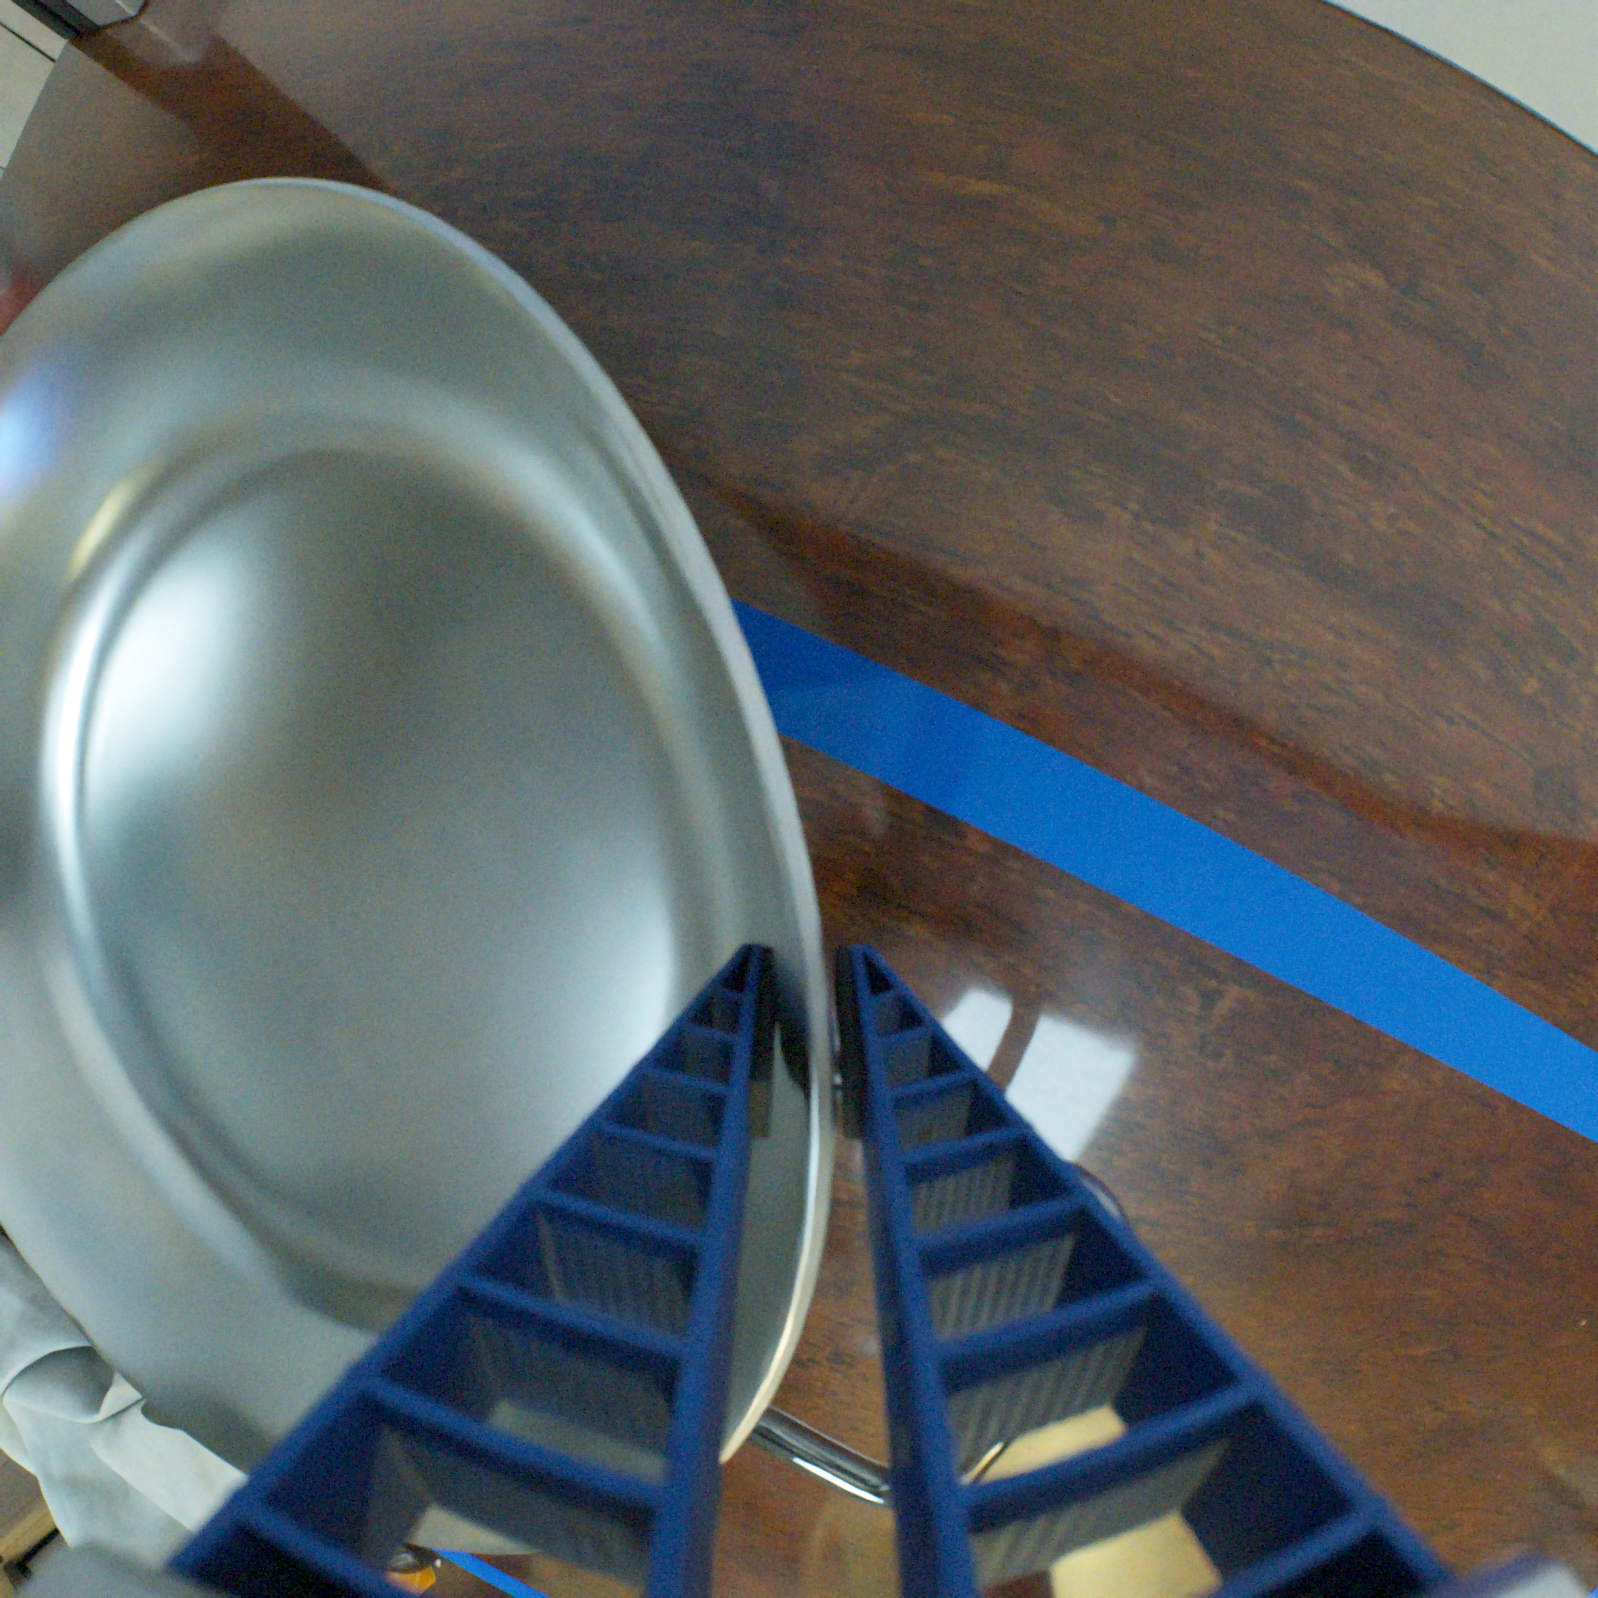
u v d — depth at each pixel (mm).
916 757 129
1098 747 124
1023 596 124
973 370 121
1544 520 101
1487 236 95
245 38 145
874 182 120
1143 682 121
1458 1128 114
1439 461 105
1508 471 102
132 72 157
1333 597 113
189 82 151
